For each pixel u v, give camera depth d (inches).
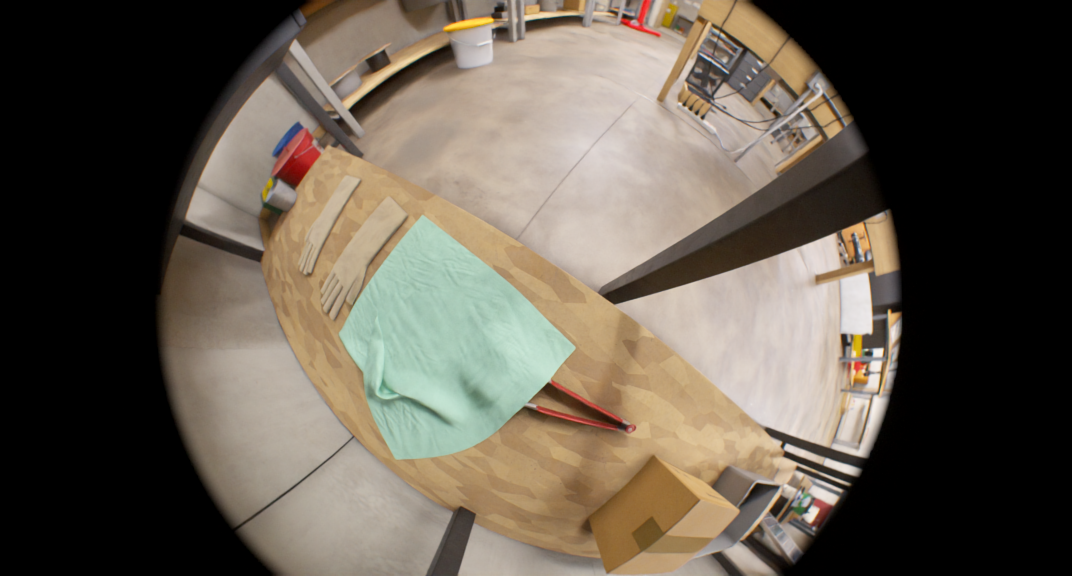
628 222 21.35
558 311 13.15
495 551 9.77
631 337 12.92
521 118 23.48
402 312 13.14
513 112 23.70
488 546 10.11
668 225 21.36
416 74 27.21
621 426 11.90
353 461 10.75
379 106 25.62
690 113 23.93
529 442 12.15
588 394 12.52
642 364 12.70
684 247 7.42
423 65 28.04
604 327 13.01
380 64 17.77
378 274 13.48
